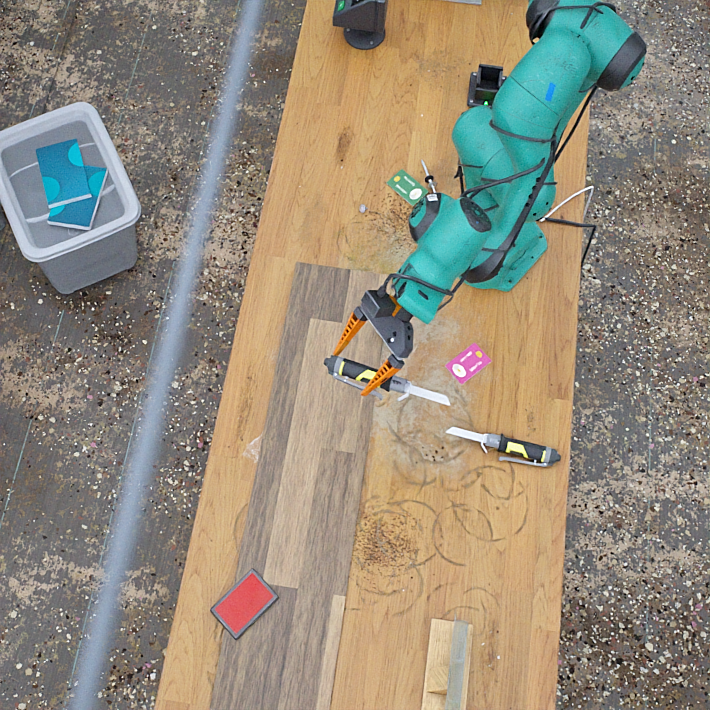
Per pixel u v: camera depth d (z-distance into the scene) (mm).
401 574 2071
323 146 2519
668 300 3390
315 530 2104
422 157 2508
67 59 3793
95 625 191
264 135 3655
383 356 2278
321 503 2128
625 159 3630
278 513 2118
